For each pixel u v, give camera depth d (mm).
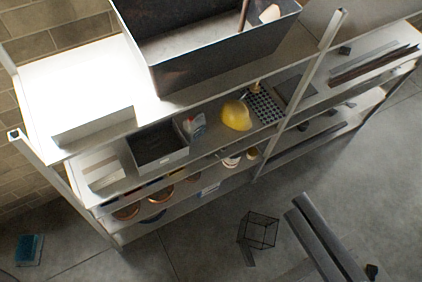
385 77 3329
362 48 3150
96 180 2211
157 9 1946
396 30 3295
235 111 2553
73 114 1619
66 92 1688
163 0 1922
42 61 1948
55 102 1653
